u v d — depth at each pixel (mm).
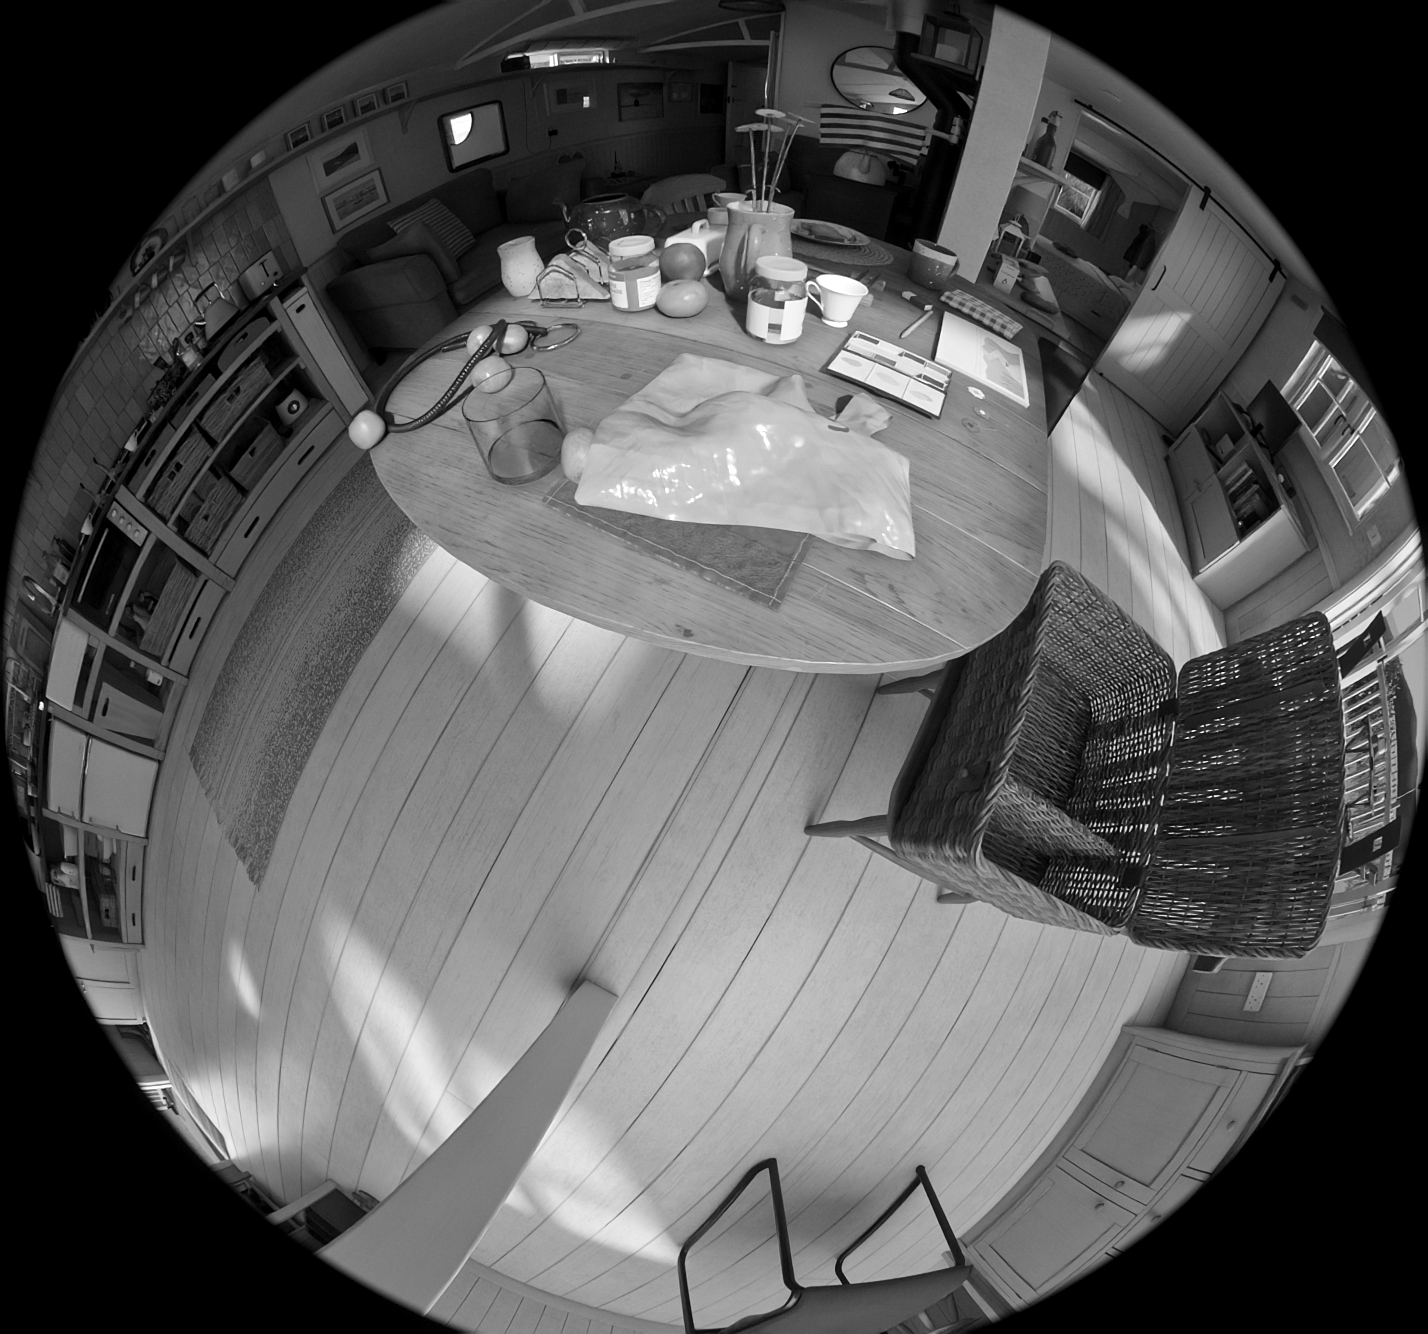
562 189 1231
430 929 852
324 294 1099
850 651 326
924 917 901
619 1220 521
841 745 1046
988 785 392
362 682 1066
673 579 343
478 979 818
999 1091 683
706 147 2440
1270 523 733
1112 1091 504
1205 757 316
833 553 354
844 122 477
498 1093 342
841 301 436
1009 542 368
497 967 835
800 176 1571
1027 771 588
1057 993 788
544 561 348
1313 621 164
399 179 888
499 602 1156
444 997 788
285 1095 465
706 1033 804
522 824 963
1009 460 409
